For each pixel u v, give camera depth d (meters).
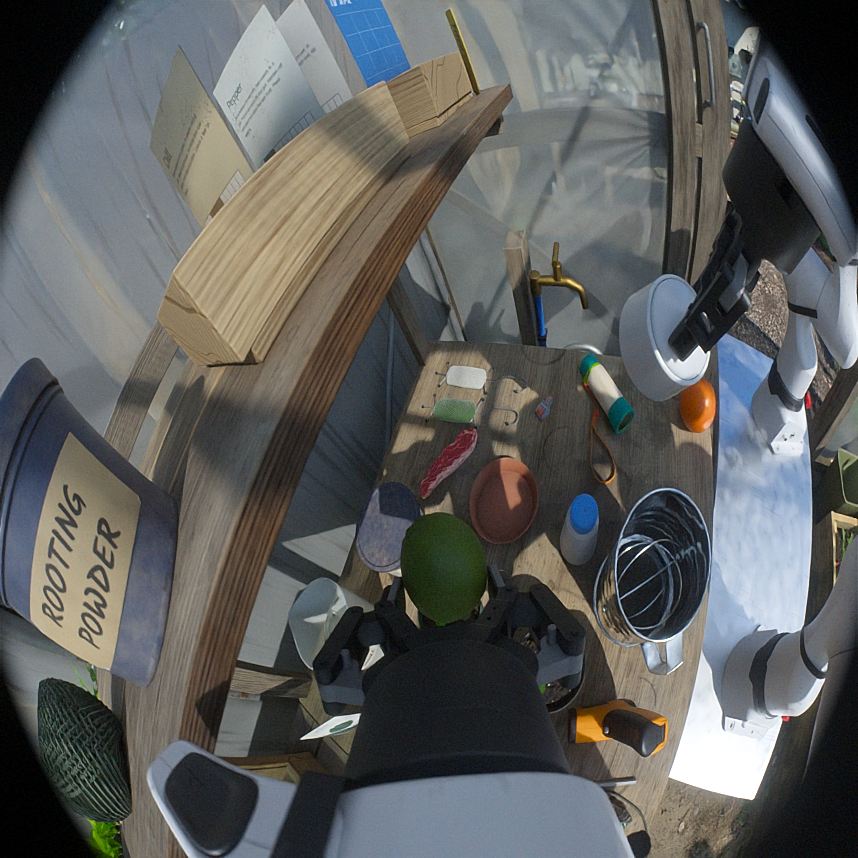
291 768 0.331
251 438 0.090
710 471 0.322
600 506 0.406
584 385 0.504
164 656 0.067
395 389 0.944
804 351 0.177
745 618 0.262
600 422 0.461
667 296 0.185
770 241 0.056
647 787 0.183
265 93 0.106
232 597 0.074
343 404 0.761
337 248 0.133
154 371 0.214
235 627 0.074
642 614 0.308
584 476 0.438
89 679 0.162
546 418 0.513
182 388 0.201
